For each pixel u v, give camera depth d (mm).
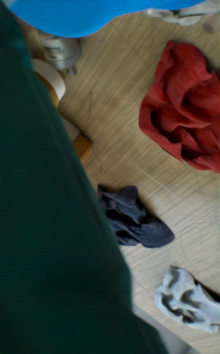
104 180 696
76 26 211
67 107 627
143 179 649
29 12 219
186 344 2078
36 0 211
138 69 522
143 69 519
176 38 470
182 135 541
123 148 626
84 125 634
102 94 578
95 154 665
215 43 451
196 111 508
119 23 492
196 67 471
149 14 459
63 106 630
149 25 475
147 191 662
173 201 648
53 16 213
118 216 737
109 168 670
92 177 706
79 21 208
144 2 217
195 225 659
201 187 601
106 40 517
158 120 540
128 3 209
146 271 814
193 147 552
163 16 450
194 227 664
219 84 475
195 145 546
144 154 613
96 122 618
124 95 560
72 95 606
